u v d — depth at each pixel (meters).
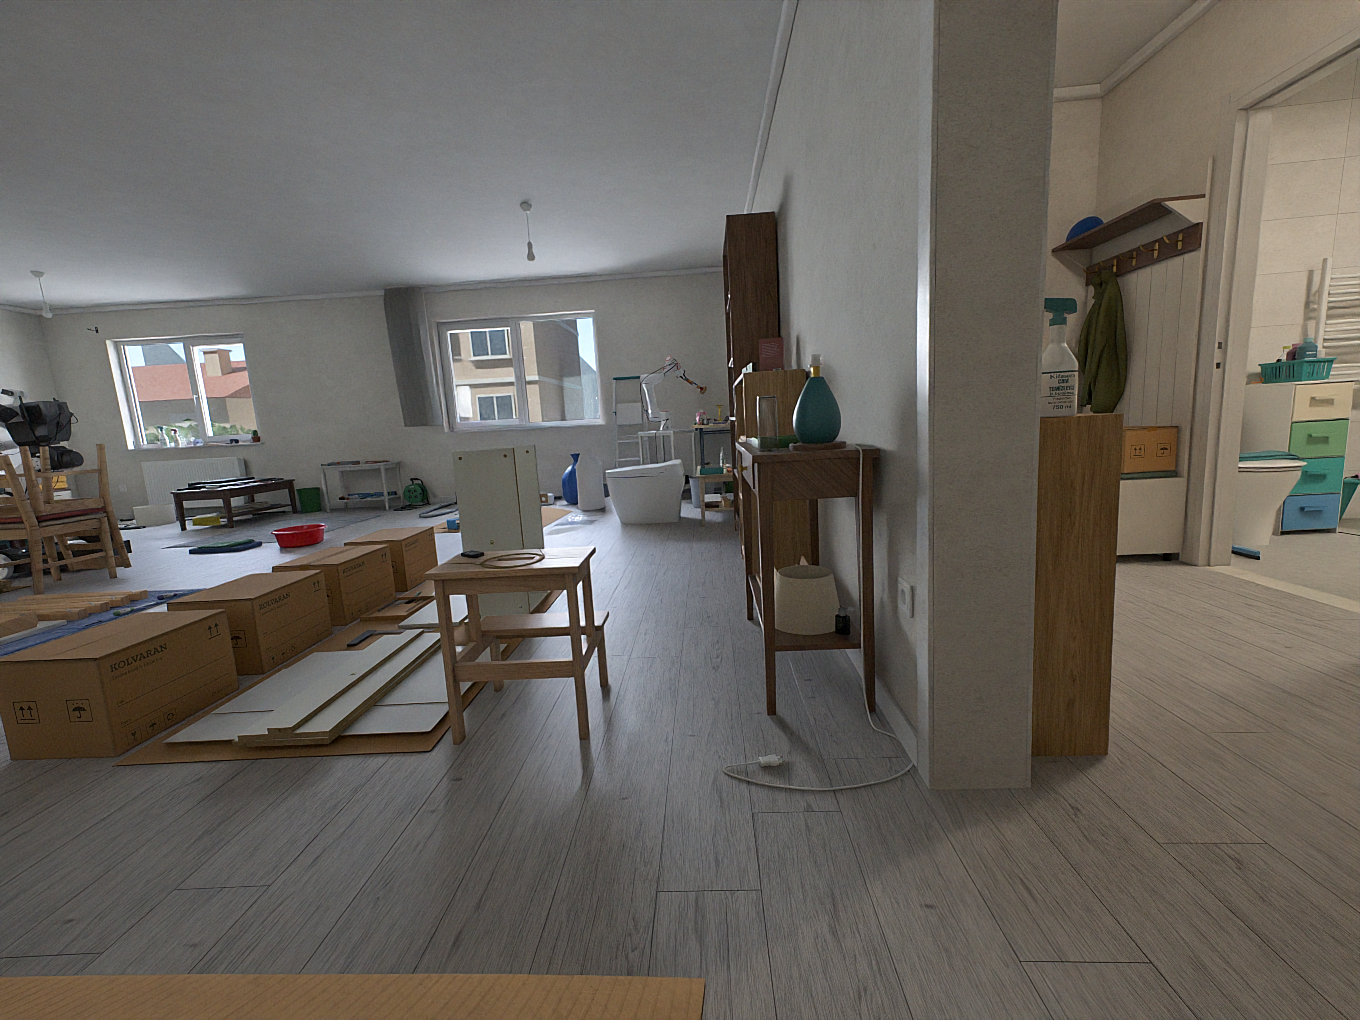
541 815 1.329
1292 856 1.111
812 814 1.279
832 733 1.592
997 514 1.242
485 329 7.208
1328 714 1.571
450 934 1.035
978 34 1.112
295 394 7.306
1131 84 3.219
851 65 1.718
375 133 3.431
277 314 7.170
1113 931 0.972
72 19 2.460
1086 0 2.682
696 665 2.077
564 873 1.155
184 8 2.415
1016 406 1.208
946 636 1.286
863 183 1.647
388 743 1.672
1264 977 0.891
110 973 1.014
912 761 1.443
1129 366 3.262
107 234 4.844
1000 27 1.109
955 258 1.171
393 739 1.692
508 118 3.338
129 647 1.757
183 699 1.915
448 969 0.970
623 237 5.554
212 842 1.319
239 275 6.155
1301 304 3.563
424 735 1.703
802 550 2.752
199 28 2.530
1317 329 3.506
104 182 3.917
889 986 0.898
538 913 1.066
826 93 2.044
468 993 0.291
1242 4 2.586
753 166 4.073
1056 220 3.547
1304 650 1.946
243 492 6.455
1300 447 3.318
